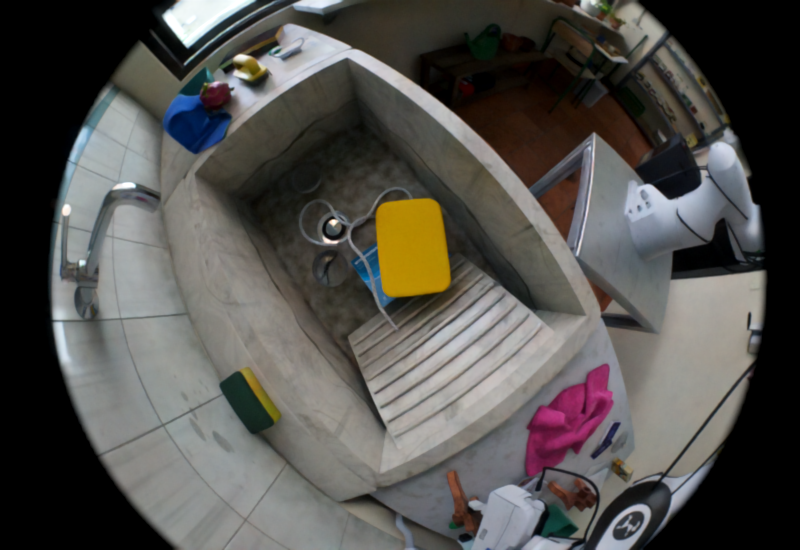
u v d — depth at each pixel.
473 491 0.282
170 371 0.171
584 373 0.297
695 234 0.158
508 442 0.290
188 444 0.124
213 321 0.272
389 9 0.462
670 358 0.407
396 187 0.523
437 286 0.406
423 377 0.365
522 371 0.293
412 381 0.375
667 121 0.741
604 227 0.346
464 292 0.441
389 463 0.275
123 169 0.139
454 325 0.410
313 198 0.529
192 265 0.277
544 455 0.277
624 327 0.481
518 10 0.555
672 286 0.608
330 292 0.515
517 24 0.708
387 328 0.474
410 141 0.415
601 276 0.342
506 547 0.098
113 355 0.077
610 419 0.288
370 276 0.454
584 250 0.343
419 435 0.306
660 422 0.269
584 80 1.035
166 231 0.282
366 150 0.537
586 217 0.347
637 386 0.492
